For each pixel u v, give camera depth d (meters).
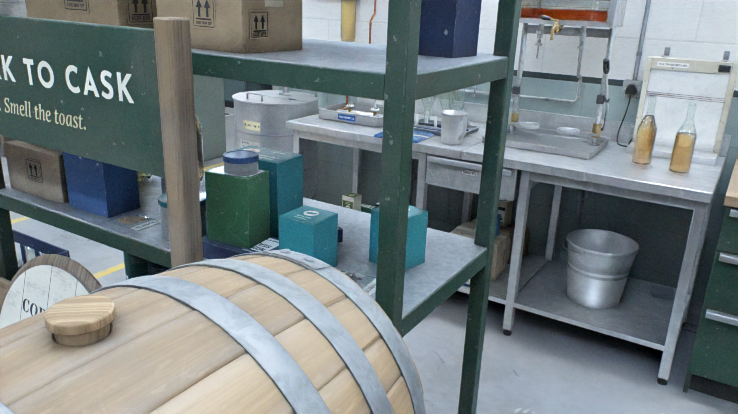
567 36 3.097
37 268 1.178
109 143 1.097
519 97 3.088
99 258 3.610
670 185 2.361
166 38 0.939
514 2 1.172
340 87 0.934
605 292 2.810
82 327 0.475
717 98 2.716
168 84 0.963
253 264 0.670
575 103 3.160
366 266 1.220
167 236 1.288
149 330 0.515
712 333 2.434
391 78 0.882
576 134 2.871
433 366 2.679
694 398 2.535
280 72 0.987
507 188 2.731
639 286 3.096
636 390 2.571
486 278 1.363
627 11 2.927
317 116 3.420
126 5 1.192
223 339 0.529
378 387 0.613
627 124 3.017
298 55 1.079
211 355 0.509
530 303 2.878
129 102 1.039
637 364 2.756
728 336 2.406
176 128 0.980
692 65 2.730
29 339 0.491
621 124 3.015
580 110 3.156
